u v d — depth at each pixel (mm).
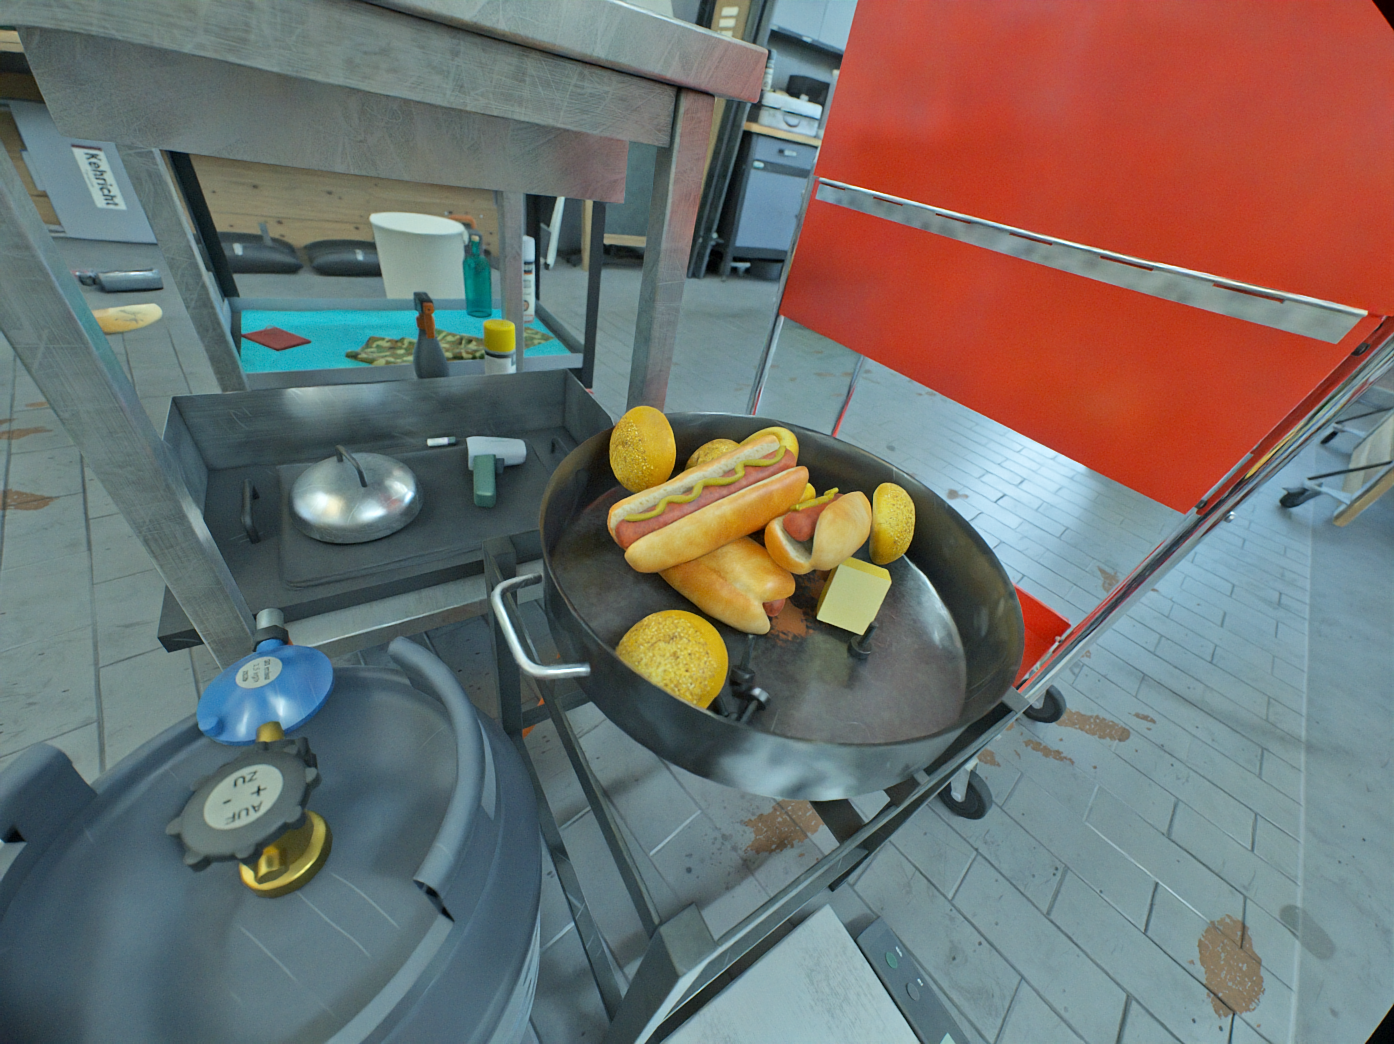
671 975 270
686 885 673
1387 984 721
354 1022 248
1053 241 516
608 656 285
